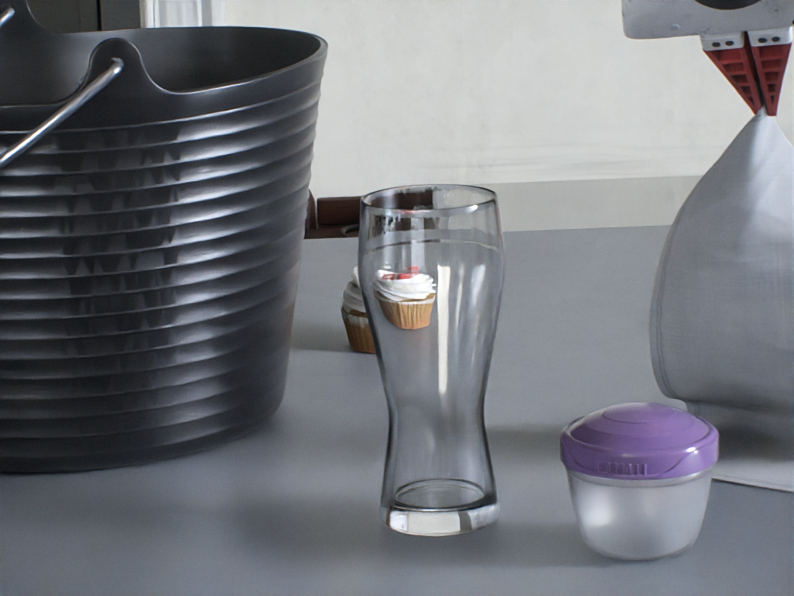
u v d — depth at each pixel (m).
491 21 2.611
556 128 2.640
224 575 1.177
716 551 1.185
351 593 1.145
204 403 1.361
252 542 1.225
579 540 1.209
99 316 1.309
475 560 1.185
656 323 1.340
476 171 2.650
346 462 1.356
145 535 1.242
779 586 1.133
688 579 1.147
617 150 2.647
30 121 1.259
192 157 1.299
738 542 1.197
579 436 1.168
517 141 2.643
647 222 2.297
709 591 1.130
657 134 2.644
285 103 1.345
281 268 1.391
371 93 2.627
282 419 1.449
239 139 1.318
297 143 1.373
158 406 1.343
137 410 1.338
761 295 1.296
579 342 1.607
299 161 1.383
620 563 1.173
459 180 2.652
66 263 1.294
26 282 1.297
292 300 1.428
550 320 1.671
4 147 1.266
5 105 1.256
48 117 1.259
